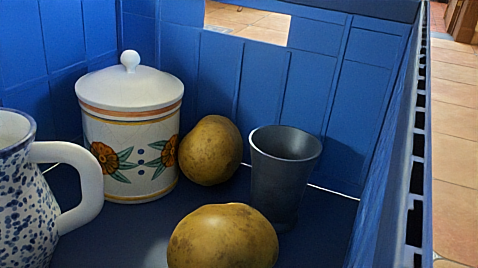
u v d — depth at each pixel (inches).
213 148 16.20
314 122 17.85
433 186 58.15
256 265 12.55
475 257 45.89
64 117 18.22
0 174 10.23
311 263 14.77
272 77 17.75
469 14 137.71
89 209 12.02
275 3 16.37
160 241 14.96
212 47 18.29
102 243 14.58
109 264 13.76
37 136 17.04
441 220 51.30
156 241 14.94
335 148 17.97
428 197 3.56
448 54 125.97
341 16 15.59
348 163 18.02
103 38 19.21
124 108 14.45
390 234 3.14
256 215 13.44
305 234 16.12
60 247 14.20
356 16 15.38
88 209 12.02
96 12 18.31
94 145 15.71
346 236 16.27
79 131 19.41
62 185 17.26
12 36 14.66
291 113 18.10
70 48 17.43
